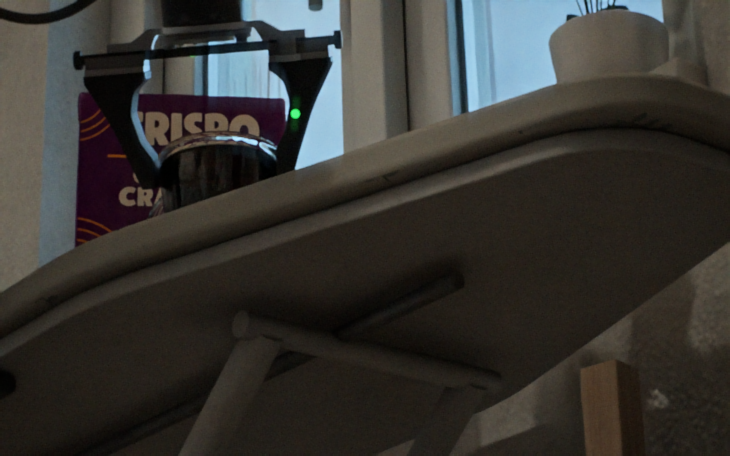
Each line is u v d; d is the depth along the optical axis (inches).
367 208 43.96
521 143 41.98
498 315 49.86
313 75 50.63
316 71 50.61
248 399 48.56
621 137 41.23
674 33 64.36
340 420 57.39
